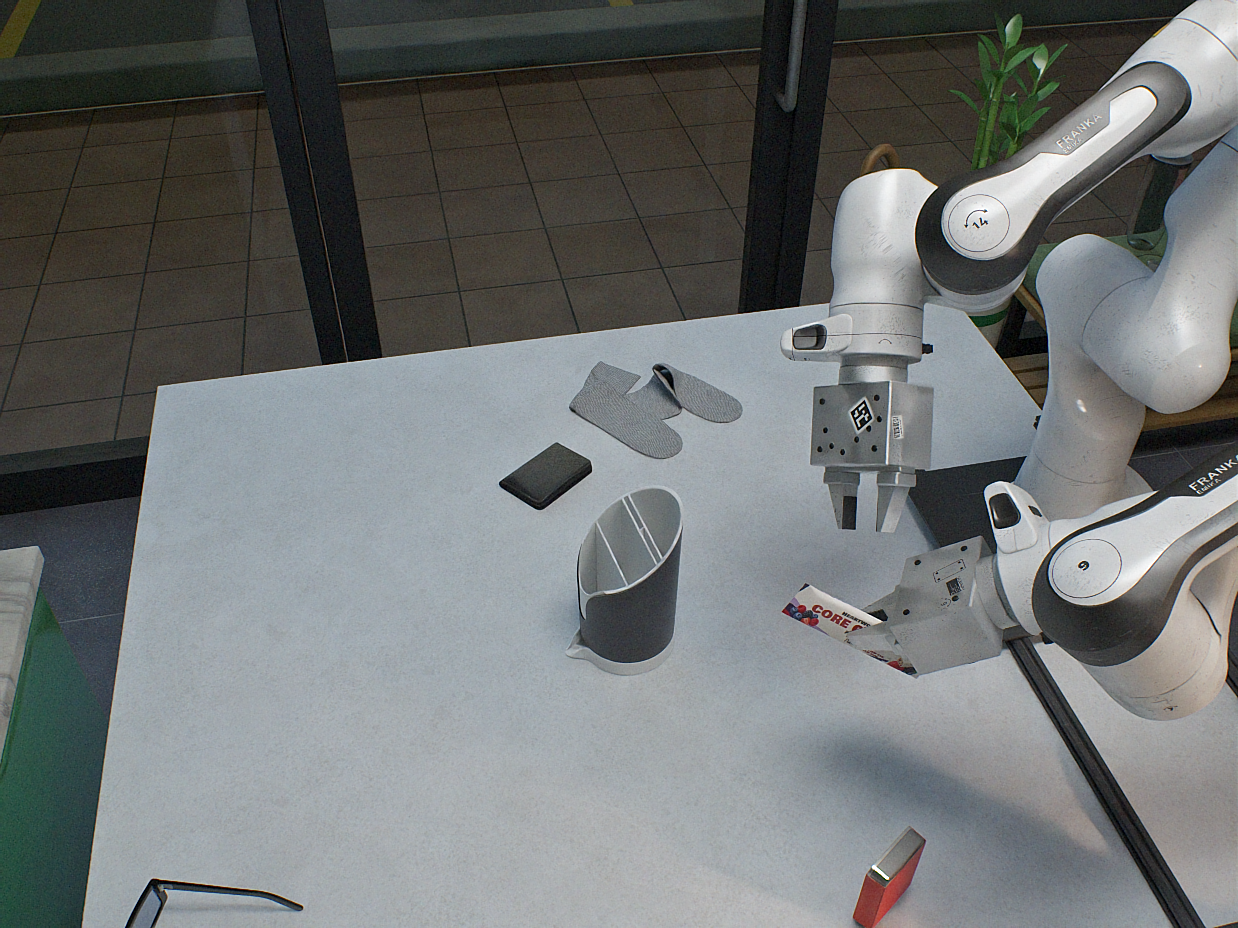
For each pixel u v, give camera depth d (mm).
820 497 1533
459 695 1287
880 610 1043
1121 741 1240
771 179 2411
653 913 1094
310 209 2215
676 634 1355
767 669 1315
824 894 1108
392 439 1623
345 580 1419
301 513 1509
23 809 1133
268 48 1995
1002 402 1687
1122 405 1265
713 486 1549
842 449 1048
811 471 1572
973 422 1652
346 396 1697
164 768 1214
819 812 1176
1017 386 1717
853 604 1390
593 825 1165
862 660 1325
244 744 1237
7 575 1250
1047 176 921
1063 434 1289
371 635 1353
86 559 2442
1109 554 779
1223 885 1112
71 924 1215
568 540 1472
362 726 1256
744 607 1386
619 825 1165
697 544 1467
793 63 2174
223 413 1667
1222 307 1130
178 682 1300
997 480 1520
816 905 1099
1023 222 916
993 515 956
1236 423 2791
